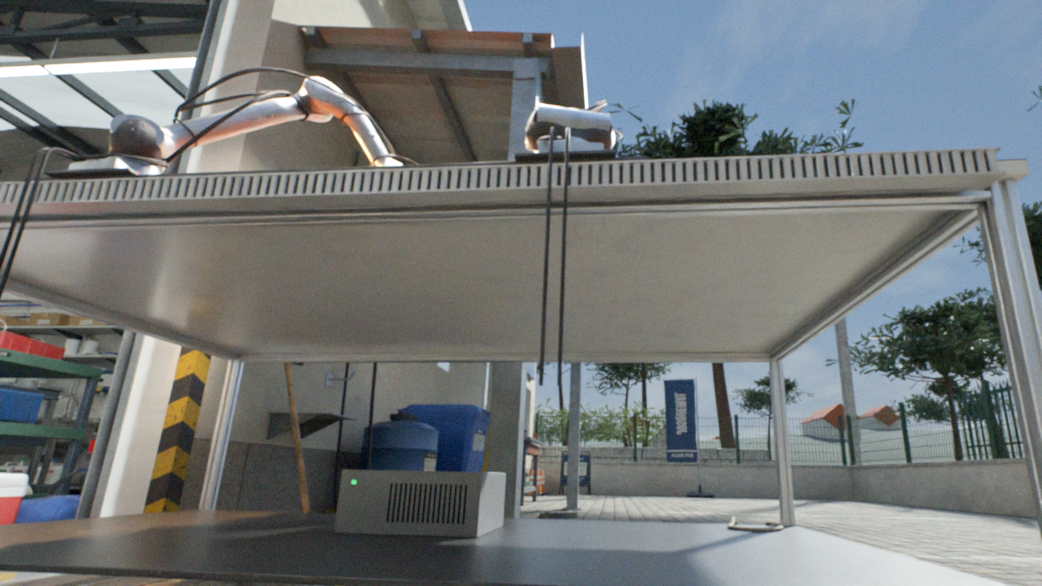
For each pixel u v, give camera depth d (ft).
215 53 6.970
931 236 2.509
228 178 2.312
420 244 2.841
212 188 2.312
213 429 6.068
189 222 2.466
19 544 2.695
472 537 3.362
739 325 4.220
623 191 2.163
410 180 2.234
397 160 10.584
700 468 29.024
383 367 10.543
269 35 7.023
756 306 3.747
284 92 3.175
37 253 3.075
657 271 3.146
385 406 10.646
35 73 12.178
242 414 6.541
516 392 5.932
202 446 5.906
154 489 5.441
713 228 2.590
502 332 4.572
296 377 7.650
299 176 2.298
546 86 8.298
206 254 3.035
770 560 2.664
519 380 5.966
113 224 2.504
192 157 6.555
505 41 7.547
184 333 4.836
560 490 27.266
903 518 14.713
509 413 5.874
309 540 3.079
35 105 17.957
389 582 2.019
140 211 2.420
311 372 8.030
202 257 3.080
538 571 2.239
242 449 6.544
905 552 7.685
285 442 7.402
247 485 6.637
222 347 5.364
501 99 8.648
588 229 2.627
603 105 3.008
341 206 2.388
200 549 2.656
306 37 7.864
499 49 7.607
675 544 3.227
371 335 4.765
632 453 35.960
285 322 4.403
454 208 2.319
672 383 29.141
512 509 5.593
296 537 3.203
